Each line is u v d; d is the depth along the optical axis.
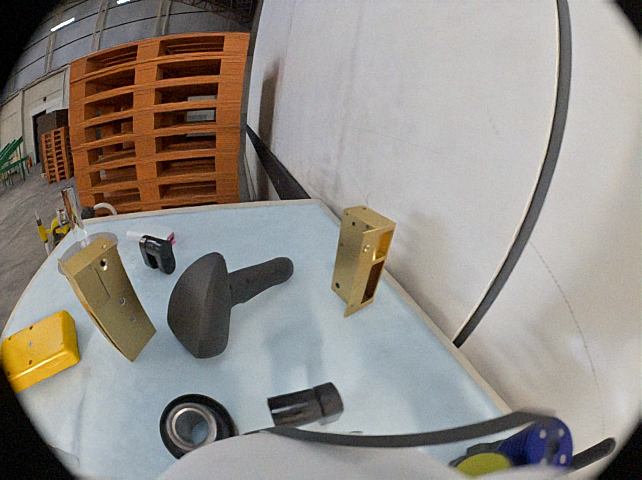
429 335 0.222
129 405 0.091
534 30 0.091
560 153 0.114
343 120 0.449
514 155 0.157
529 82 0.121
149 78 0.746
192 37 0.743
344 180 0.471
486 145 0.183
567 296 0.114
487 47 0.145
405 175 0.303
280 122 1.031
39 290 0.114
